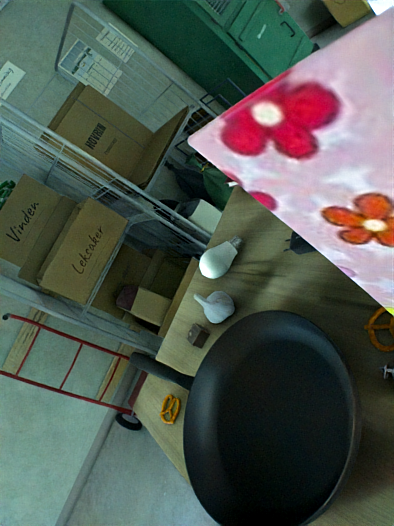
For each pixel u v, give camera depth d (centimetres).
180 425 50.2
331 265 42.4
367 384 31.1
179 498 152.5
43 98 203.7
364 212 13.1
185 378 48.3
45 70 208.5
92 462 233.9
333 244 16.7
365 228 14.1
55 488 218.2
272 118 10.3
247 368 44.8
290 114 9.8
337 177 11.7
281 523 28.7
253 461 36.3
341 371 33.3
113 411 243.0
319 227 15.6
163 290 216.3
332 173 11.6
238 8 223.4
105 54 230.7
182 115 178.7
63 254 146.1
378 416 28.6
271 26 238.0
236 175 14.1
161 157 171.8
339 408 31.8
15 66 197.5
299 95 9.0
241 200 70.6
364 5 232.6
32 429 210.6
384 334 32.3
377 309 34.3
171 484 162.0
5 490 198.5
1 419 199.6
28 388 209.6
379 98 8.0
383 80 7.5
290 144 11.1
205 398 46.1
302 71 8.3
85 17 220.5
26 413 208.6
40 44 205.2
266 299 49.1
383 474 25.4
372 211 12.8
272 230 56.4
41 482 212.8
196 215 189.1
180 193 262.4
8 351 202.7
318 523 27.2
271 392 39.6
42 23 204.5
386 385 29.5
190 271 183.9
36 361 212.5
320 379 35.2
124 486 191.5
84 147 200.2
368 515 24.3
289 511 29.6
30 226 175.2
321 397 34.0
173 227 173.5
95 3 223.6
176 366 59.2
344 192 12.4
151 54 250.8
